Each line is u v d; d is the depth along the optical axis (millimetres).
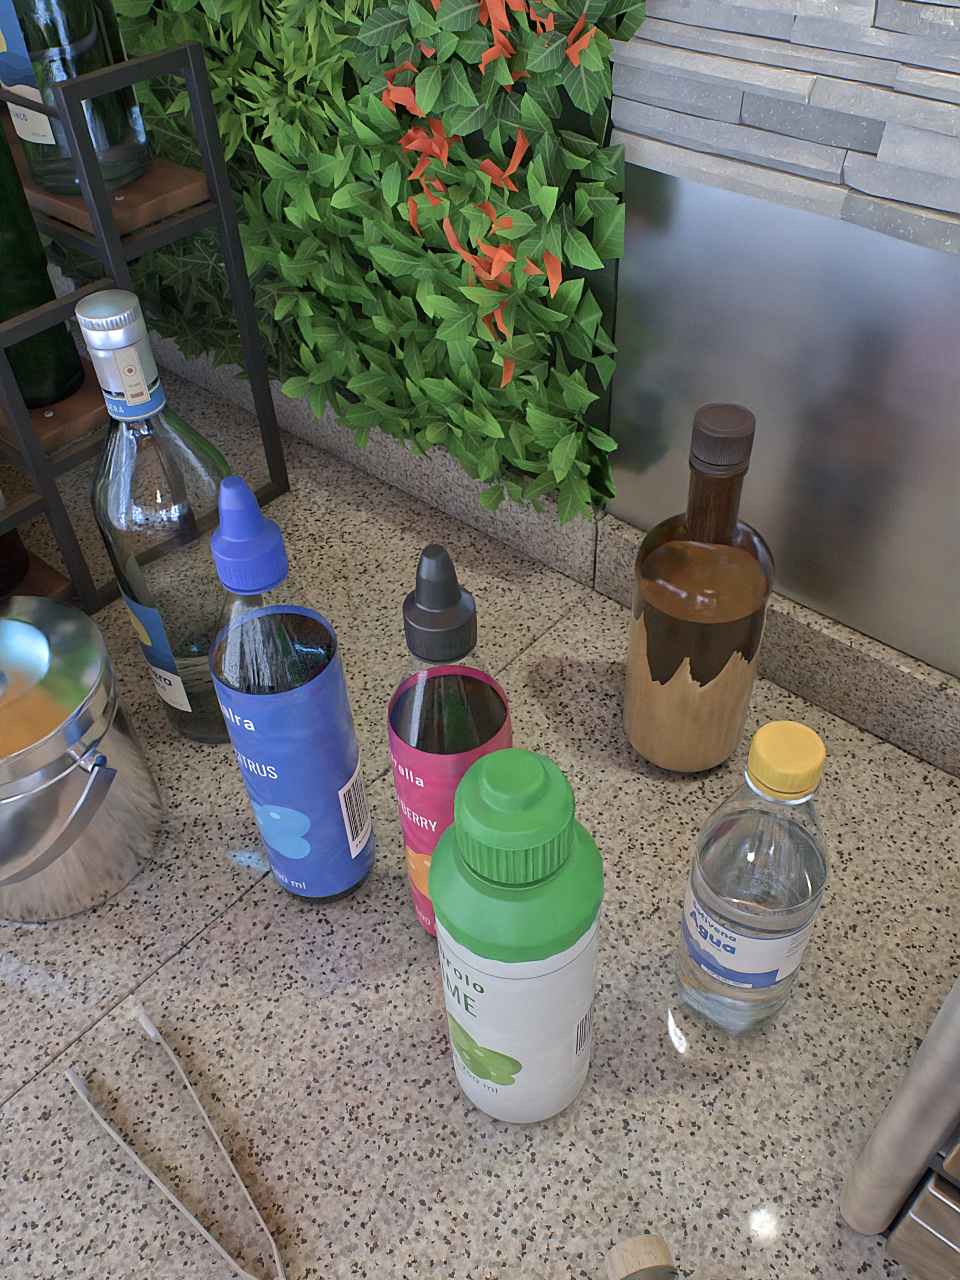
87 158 692
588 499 749
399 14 632
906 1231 465
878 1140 446
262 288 897
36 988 631
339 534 926
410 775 526
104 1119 575
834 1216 527
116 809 641
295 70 728
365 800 633
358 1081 584
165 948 646
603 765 733
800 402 646
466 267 698
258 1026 609
